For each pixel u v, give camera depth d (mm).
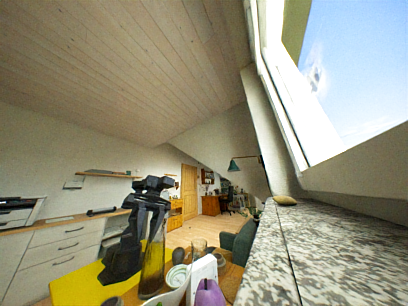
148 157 2725
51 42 790
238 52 732
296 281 59
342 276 61
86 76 1029
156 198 321
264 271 67
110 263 512
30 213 1113
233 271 376
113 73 1012
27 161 1318
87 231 1266
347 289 53
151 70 999
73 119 1617
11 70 957
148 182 345
